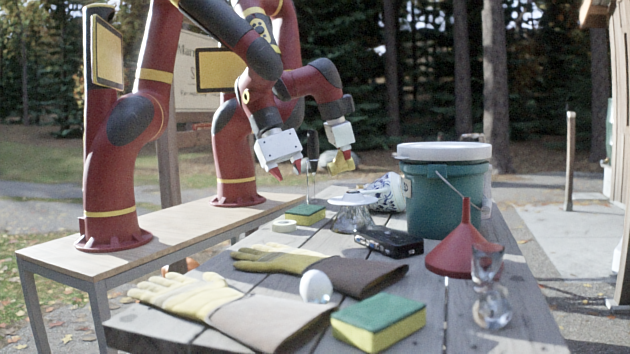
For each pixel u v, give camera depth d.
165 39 1.167
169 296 0.608
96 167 0.970
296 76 1.236
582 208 4.481
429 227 0.911
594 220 3.932
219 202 1.499
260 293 0.661
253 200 1.528
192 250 1.097
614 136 4.528
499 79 7.302
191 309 0.565
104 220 0.995
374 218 1.131
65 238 1.099
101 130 0.975
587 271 2.644
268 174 8.513
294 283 0.699
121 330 0.536
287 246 0.855
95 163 0.970
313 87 1.253
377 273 0.658
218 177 1.527
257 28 1.283
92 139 0.987
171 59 1.193
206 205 1.528
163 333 0.528
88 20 0.954
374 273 0.659
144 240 1.042
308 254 0.789
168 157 2.336
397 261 0.786
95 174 0.973
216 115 1.427
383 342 0.471
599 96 8.478
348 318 0.496
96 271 0.840
